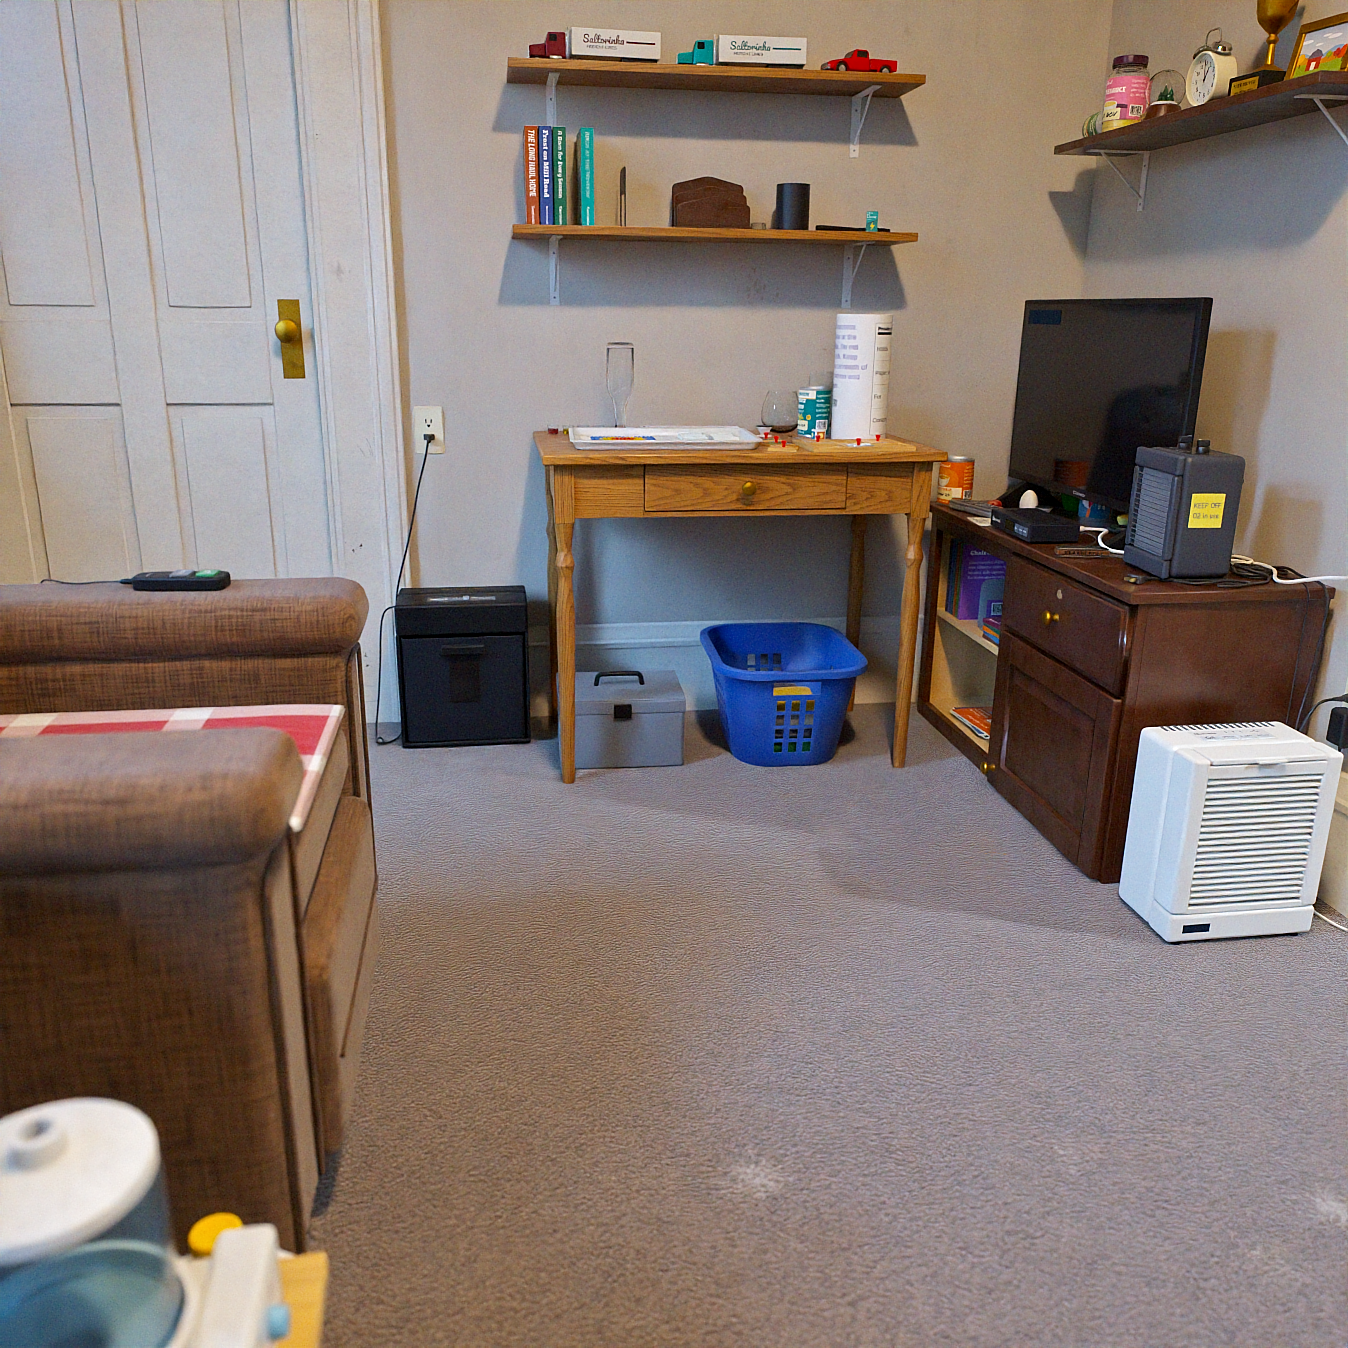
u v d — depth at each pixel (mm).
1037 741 2398
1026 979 1880
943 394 2997
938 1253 1331
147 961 1044
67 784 1001
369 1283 1281
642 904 2104
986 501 2980
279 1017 1091
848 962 1924
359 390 2767
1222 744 1957
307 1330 864
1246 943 1995
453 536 2917
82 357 2699
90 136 2571
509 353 2808
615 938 1989
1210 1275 1304
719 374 2897
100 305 2683
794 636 3033
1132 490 2198
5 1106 1064
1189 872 1939
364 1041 1703
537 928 2019
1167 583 2091
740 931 2016
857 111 2762
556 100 2661
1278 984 1874
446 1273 1296
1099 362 2517
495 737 2856
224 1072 1087
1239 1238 1357
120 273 2659
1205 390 2473
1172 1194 1424
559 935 1997
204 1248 1001
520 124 2665
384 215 2654
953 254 2896
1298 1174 1459
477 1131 1520
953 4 2727
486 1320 1236
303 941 1215
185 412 2778
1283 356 2227
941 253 2891
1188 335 2204
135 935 1035
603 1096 1590
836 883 2189
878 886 2179
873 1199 1410
